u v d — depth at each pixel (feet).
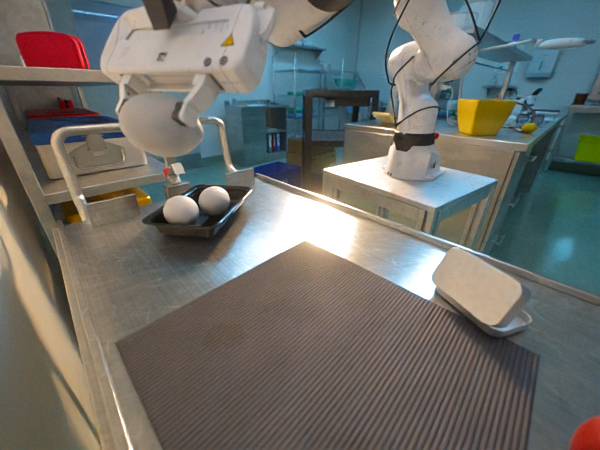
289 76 15.058
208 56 0.772
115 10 14.684
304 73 15.510
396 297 1.148
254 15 0.771
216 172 11.997
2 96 5.589
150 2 0.798
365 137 5.493
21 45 3.037
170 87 0.950
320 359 0.882
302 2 1.004
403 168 2.703
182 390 0.788
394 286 1.213
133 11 0.934
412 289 1.208
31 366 1.347
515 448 0.665
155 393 0.780
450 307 1.109
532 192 9.849
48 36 3.031
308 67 15.813
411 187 2.501
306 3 1.003
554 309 1.102
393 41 16.487
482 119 4.208
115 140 2.866
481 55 7.526
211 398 0.768
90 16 14.077
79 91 5.927
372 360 0.879
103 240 1.584
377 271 1.327
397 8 2.157
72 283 1.232
